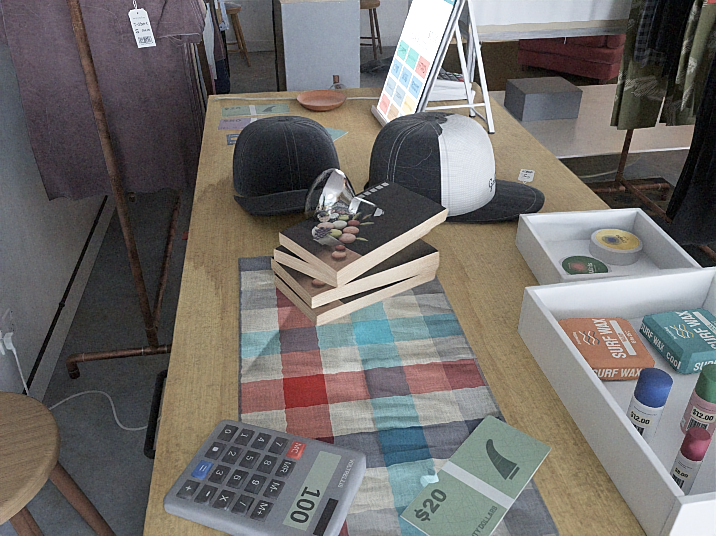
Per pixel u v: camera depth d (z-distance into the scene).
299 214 0.955
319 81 3.367
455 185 0.906
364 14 5.614
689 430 0.493
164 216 2.991
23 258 1.950
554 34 2.655
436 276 0.808
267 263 0.835
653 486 0.481
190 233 0.906
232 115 1.330
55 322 2.136
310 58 3.293
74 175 1.801
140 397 1.975
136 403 1.953
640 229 0.853
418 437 0.581
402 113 1.182
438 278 0.806
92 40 1.611
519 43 4.928
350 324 0.724
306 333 0.710
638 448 0.496
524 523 0.505
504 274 0.813
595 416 0.557
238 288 0.788
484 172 0.920
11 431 1.000
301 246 0.706
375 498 0.525
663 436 0.575
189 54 1.743
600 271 0.767
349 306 0.736
